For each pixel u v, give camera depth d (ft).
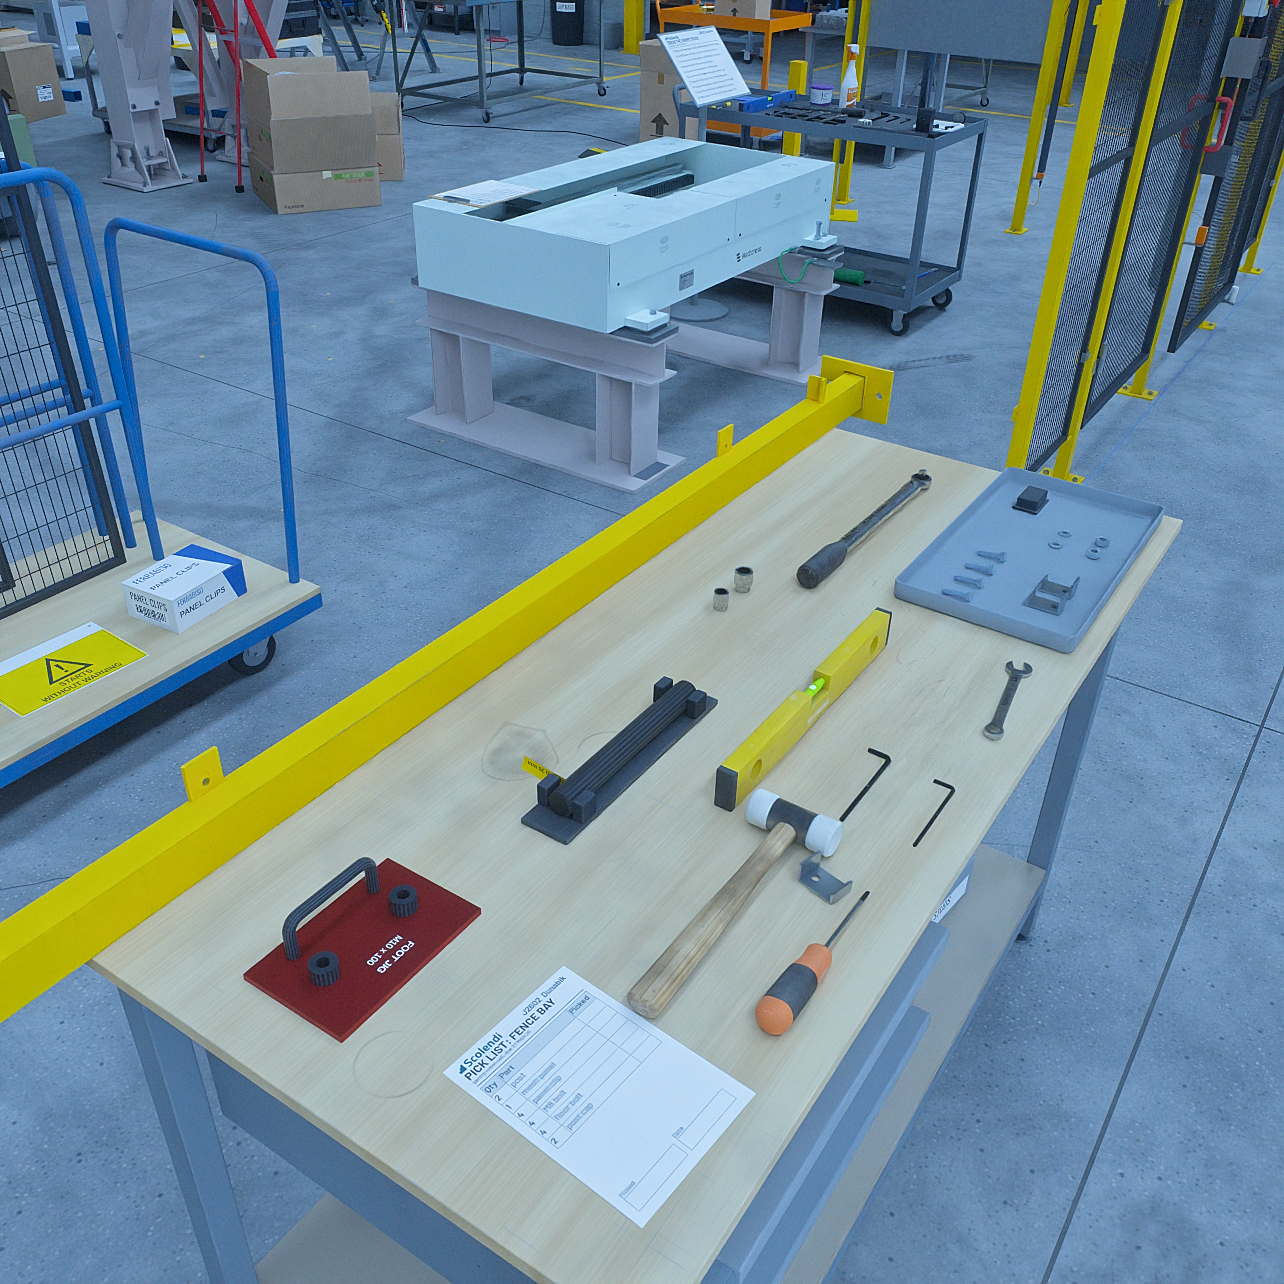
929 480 6.306
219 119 26.833
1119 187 11.582
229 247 8.707
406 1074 3.230
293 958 3.513
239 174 23.257
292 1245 5.191
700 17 26.903
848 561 5.669
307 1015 3.352
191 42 23.797
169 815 3.771
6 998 3.323
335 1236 5.229
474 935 3.649
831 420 6.934
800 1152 3.331
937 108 28.195
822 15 26.330
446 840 3.996
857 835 4.072
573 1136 3.085
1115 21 9.387
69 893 3.482
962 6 21.440
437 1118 3.121
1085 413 13.179
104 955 3.546
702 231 12.988
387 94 25.160
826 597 5.386
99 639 8.989
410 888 3.698
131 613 9.255
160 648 8.923
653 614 5.224
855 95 17.706
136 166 23.214
